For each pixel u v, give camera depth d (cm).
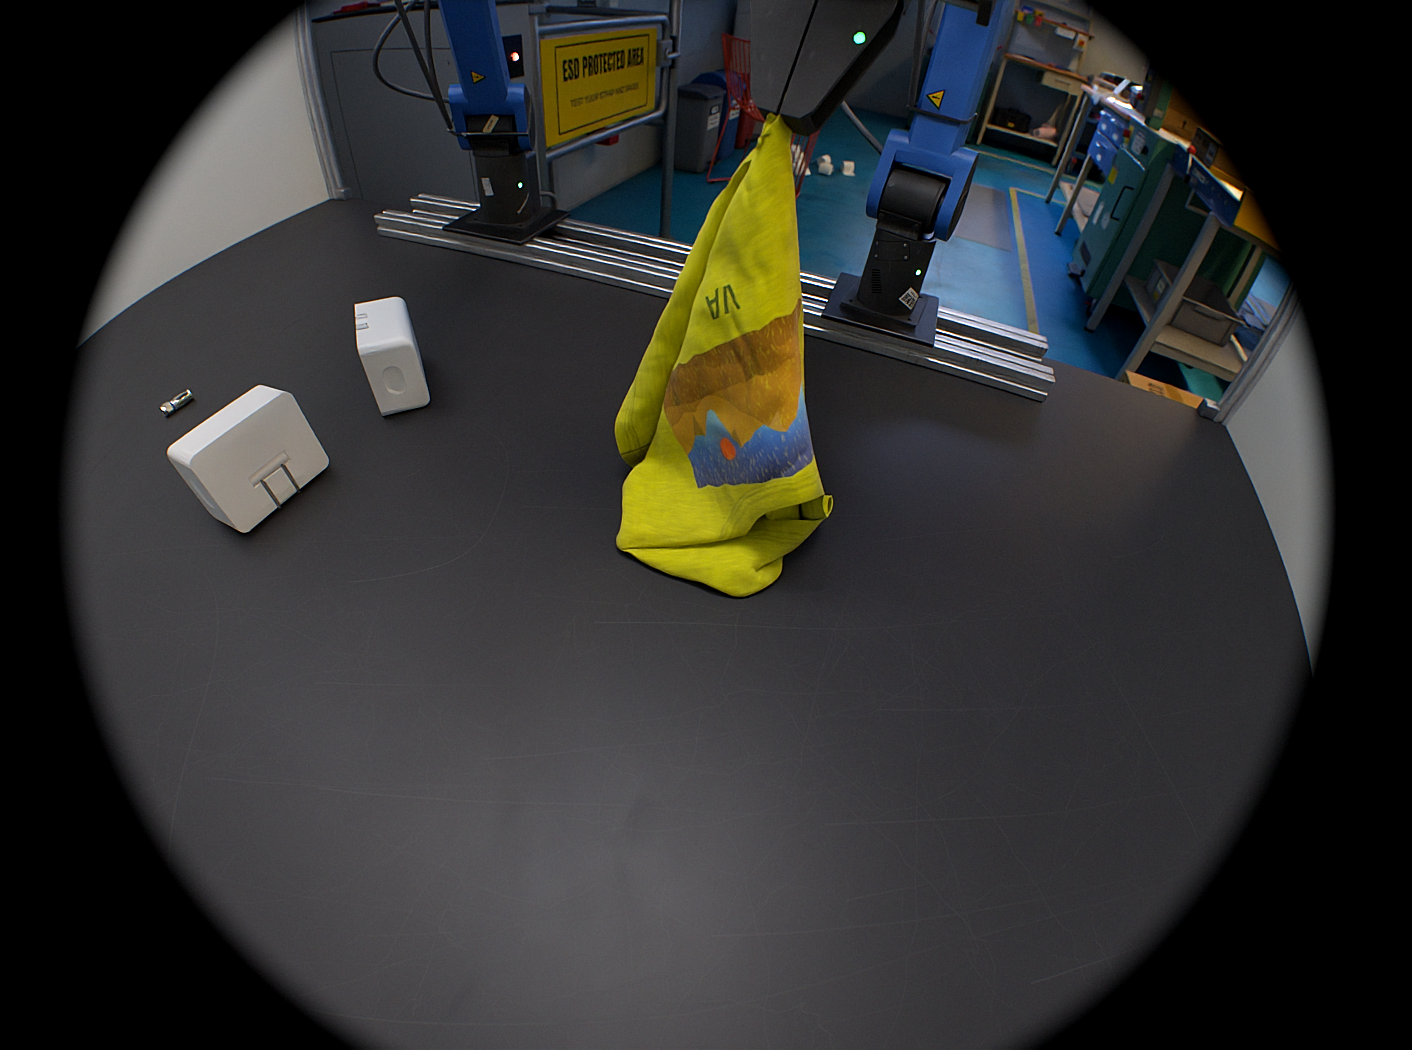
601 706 33.4
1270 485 51.1
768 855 28.4
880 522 45.6
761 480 34.4
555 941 24.9
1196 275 197.4
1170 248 207.3
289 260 71.5
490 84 58.1
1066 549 45.2
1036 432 56.2
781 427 32.0
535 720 32.5
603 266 68.9
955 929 26.2
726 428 34.8
